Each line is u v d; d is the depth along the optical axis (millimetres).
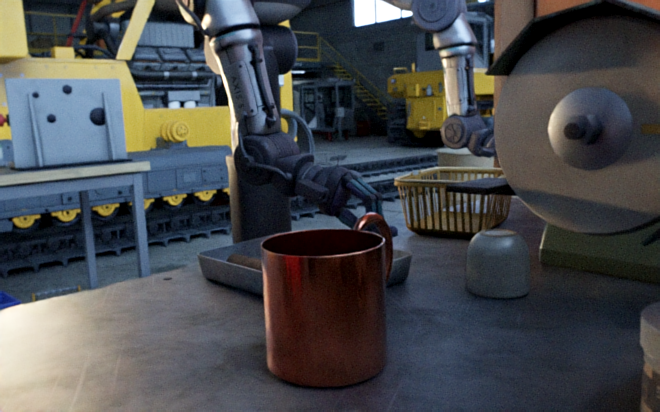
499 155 600
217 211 5322
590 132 506
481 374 395
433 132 15839
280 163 656
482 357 421
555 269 634
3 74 4509
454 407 353
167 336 488
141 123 5282
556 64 542
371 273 384
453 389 376
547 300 536
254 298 579
